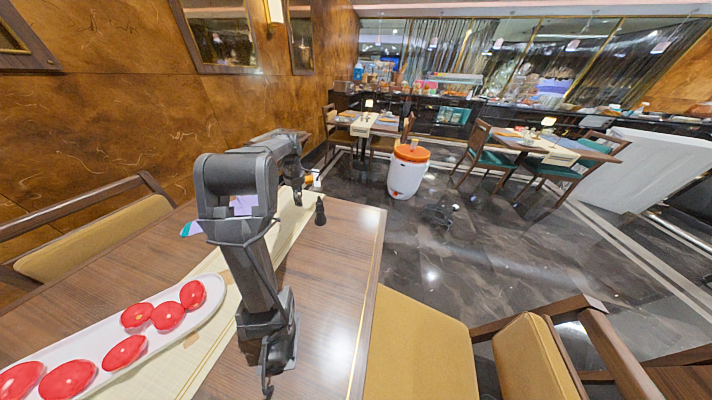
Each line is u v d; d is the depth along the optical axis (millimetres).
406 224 1692
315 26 2234
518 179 2622
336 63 3143
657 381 487
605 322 334
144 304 365
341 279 494
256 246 214
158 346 345
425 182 2394
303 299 446
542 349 366
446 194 2172
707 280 1321
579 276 1326
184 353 350
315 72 2477
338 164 2715
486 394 799
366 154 3116
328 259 544
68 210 534
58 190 693
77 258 535
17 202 619
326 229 648
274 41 1620
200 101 1121
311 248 575
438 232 1626
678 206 1988
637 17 2866
